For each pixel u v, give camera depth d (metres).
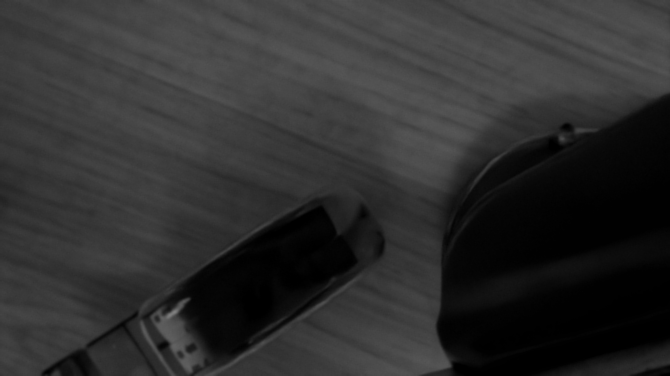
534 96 0.390
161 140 0.383
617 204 0.083
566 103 0.391
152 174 0.382
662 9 0.393
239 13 0.385
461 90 0.389
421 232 0.387
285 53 0.386
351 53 0.387
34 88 0.381
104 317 0.380
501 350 0.083
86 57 0.382
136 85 0.383
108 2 0.383
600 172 0.083
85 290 0.380
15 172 0.380
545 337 0.082
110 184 0.381
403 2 0.388
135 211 0.382
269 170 0.384
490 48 0.390
